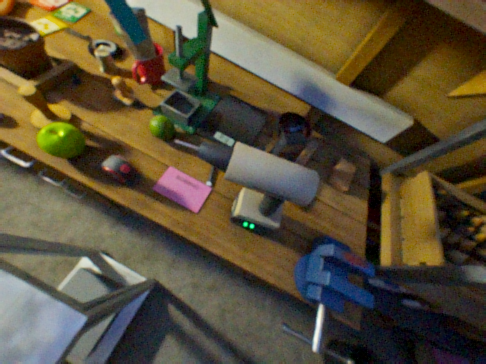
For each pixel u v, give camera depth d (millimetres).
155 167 486
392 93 544
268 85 686
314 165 627
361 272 373
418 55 459
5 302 318
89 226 1144
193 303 1100
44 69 498
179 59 415
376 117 572
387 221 582
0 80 485
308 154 594
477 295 483
